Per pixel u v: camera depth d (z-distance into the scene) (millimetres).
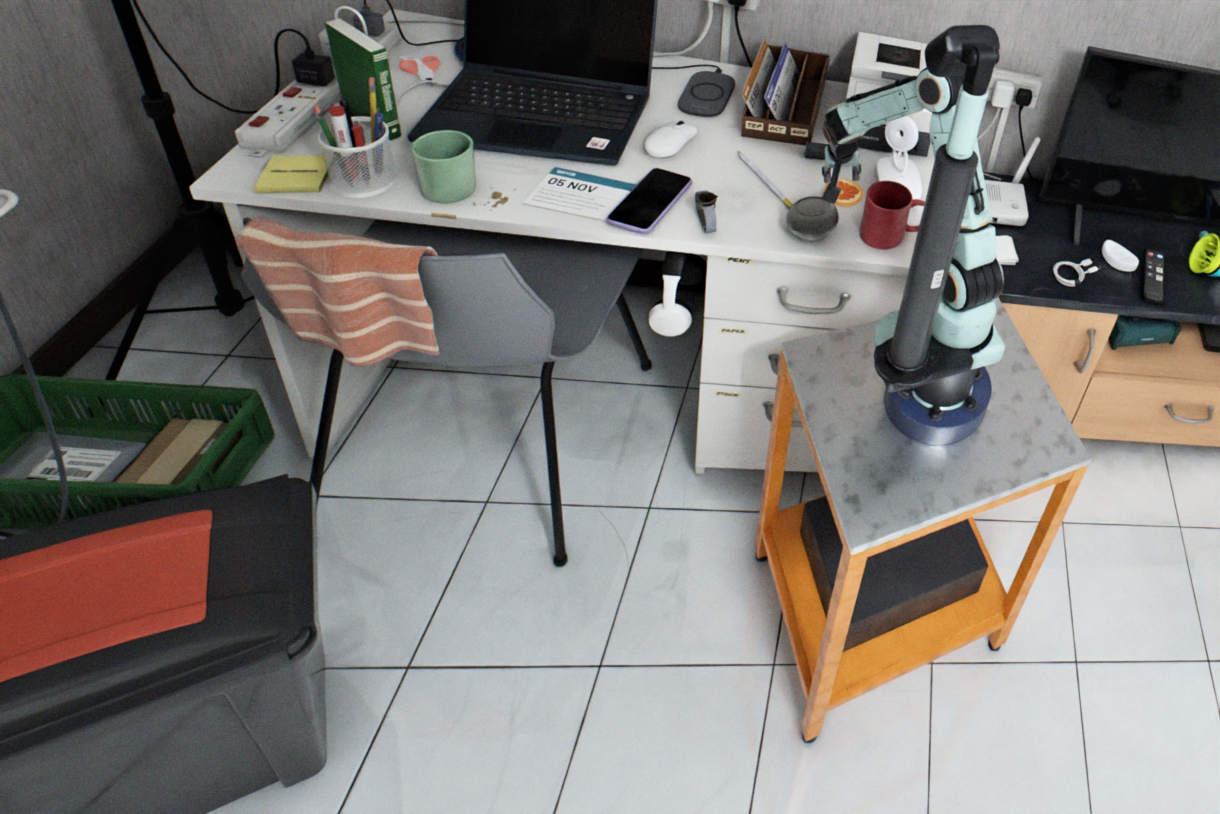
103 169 1707
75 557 1069
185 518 1142
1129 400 2095
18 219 1548
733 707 1552
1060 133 1926
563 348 1519
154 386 1574
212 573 1114
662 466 1867
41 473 1514
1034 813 1551
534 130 1522
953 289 1234
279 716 1193
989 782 1570
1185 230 2173
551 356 1457
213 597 1095
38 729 982
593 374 1994
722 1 1785
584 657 1550
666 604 1655
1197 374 2124
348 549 1581
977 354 1299
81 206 1672
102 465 1549
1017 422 1435
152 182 1833
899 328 1185
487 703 1459
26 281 1584
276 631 1105
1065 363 1984
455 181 1348
